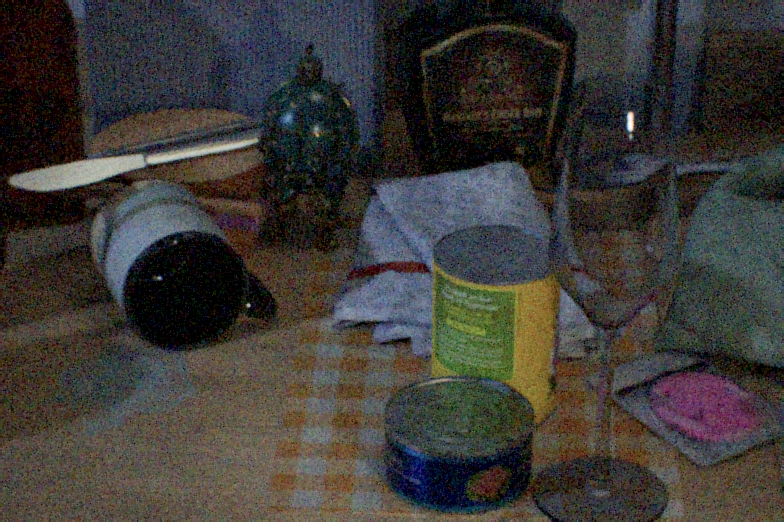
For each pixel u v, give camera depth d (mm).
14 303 1335
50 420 1205
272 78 1473
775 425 1201
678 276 1286
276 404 1222
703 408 1203
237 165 1388
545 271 1157
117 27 1458
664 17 1556
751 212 1284
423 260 1337
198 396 1230
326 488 1140
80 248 1407
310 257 1396
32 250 1404
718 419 1192
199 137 1422
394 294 1298
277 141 1361
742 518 1117
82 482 1146
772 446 1183
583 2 1596
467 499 1112
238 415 1211
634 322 1313
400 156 1548
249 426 1200
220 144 1403
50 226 1438
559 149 1561
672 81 1590
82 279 1366
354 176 1513
